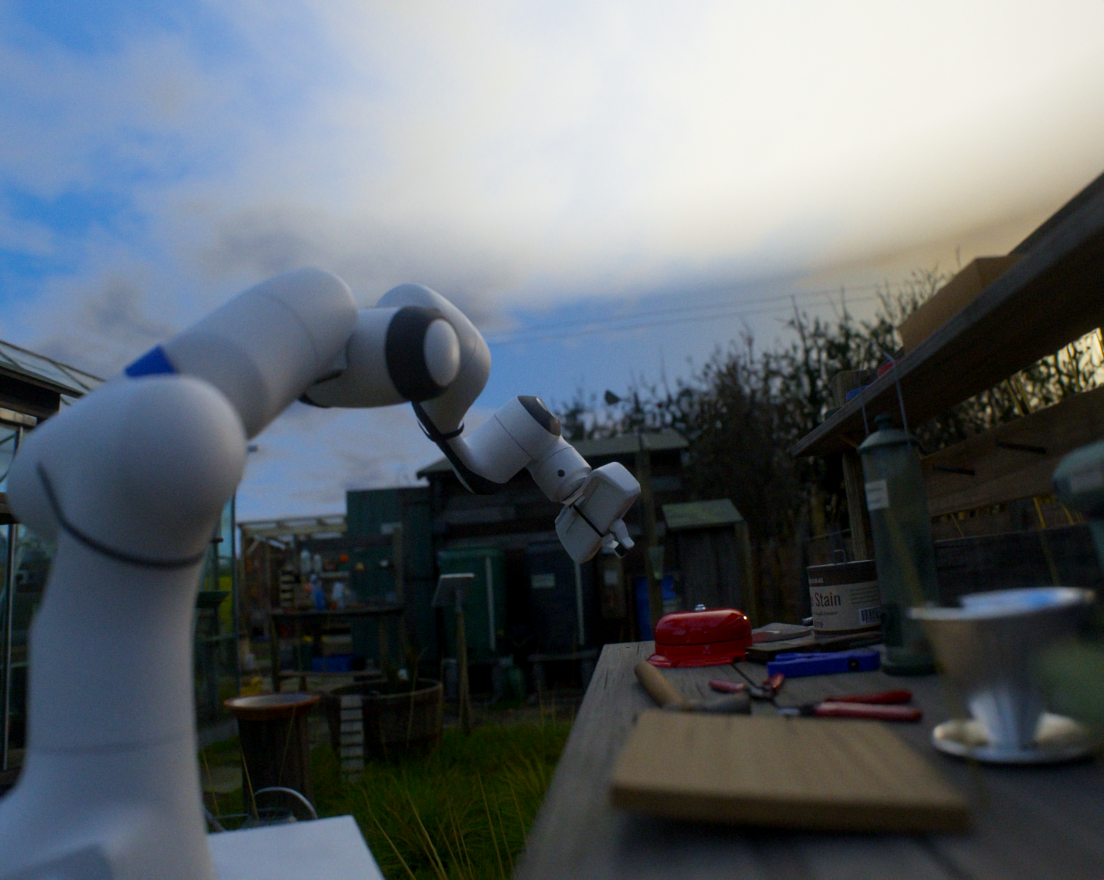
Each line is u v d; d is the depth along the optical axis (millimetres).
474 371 865
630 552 6173
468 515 6429
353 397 712
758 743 399
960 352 678
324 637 13319
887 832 297
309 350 585
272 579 14036
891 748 380
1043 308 553
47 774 369
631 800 318
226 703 2333
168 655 423
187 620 448
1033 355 705
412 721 3196
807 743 398
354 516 6666
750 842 310
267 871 505
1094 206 404
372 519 6670
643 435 7505
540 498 6371
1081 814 284
